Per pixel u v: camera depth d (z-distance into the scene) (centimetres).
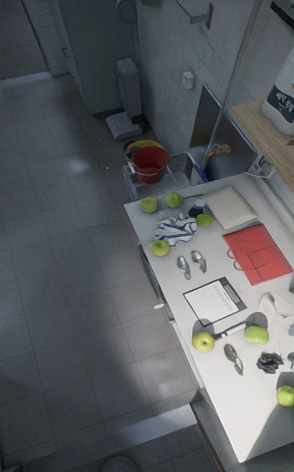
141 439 158.2
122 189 229.0
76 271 200.0
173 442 157.5
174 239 108.9
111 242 209.3
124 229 213.7
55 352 177.6
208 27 115.3
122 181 232.3
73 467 153.1
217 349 96.5
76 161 241.4
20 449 156.6
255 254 110.0
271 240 112.3
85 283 196.2
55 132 255.5
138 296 192.2
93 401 166.2
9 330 183.4
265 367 92.9
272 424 87.4
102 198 225.5
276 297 103.7
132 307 189.1
